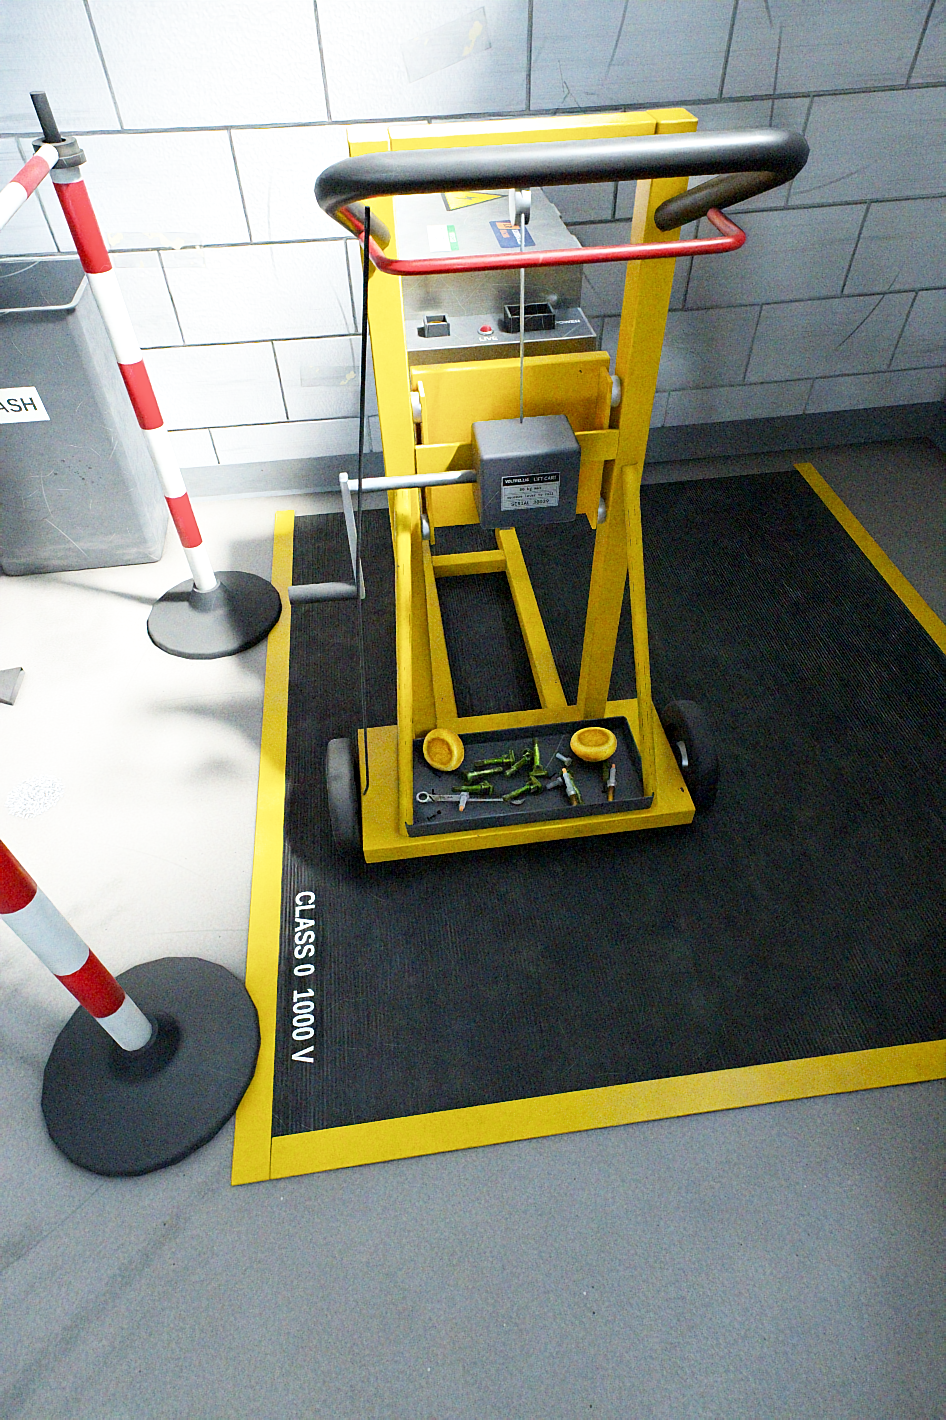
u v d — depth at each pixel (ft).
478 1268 3.179
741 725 5.091
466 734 4.433
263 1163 3.433
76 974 2.958
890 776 4.789
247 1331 3.064
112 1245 3.261
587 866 4.401
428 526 3.533
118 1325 3.088
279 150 5.292
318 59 4.990
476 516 3.690
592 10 4.999
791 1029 3.777
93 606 6.060
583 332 3.517
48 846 4.581
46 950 2.794
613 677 5.412
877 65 5.411
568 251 2.133
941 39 5.362
